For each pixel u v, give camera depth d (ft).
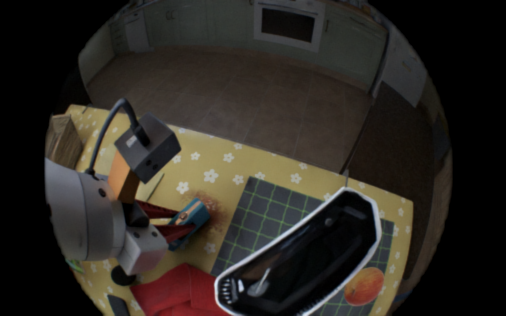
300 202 1.139
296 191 1.172
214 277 0.905
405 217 1.054
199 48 6.453
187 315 0.753
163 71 5.952
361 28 3.546
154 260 0.507
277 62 6.062
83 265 0.833
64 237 0.208
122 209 0.444
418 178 2.331
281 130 4.568
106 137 1.394
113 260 0.919
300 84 5.462
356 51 4.373
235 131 4.543
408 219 1.043
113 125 1.458
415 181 2.305
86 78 5.846
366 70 4.768
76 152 1.221
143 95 5.333
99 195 0.374
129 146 0.440
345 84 5.644
